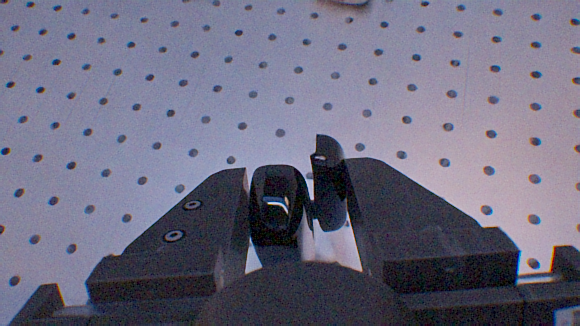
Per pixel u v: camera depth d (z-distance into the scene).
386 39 0.309
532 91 0.281
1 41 0.341
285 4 0.332
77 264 0.256
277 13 0.333
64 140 0.295
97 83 0.314
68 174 0.283
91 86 0.313
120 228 0.264
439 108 0.281
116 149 0.288
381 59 0.302
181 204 0.166
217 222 0.150
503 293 0.104
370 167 0.180
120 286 0.115
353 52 0.307
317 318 0.081
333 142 0.186
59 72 0.322
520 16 0.308
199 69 0.312
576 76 0.283
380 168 0.178
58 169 0.285
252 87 0.301
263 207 0.172
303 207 0.178
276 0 0.335
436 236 0.118
